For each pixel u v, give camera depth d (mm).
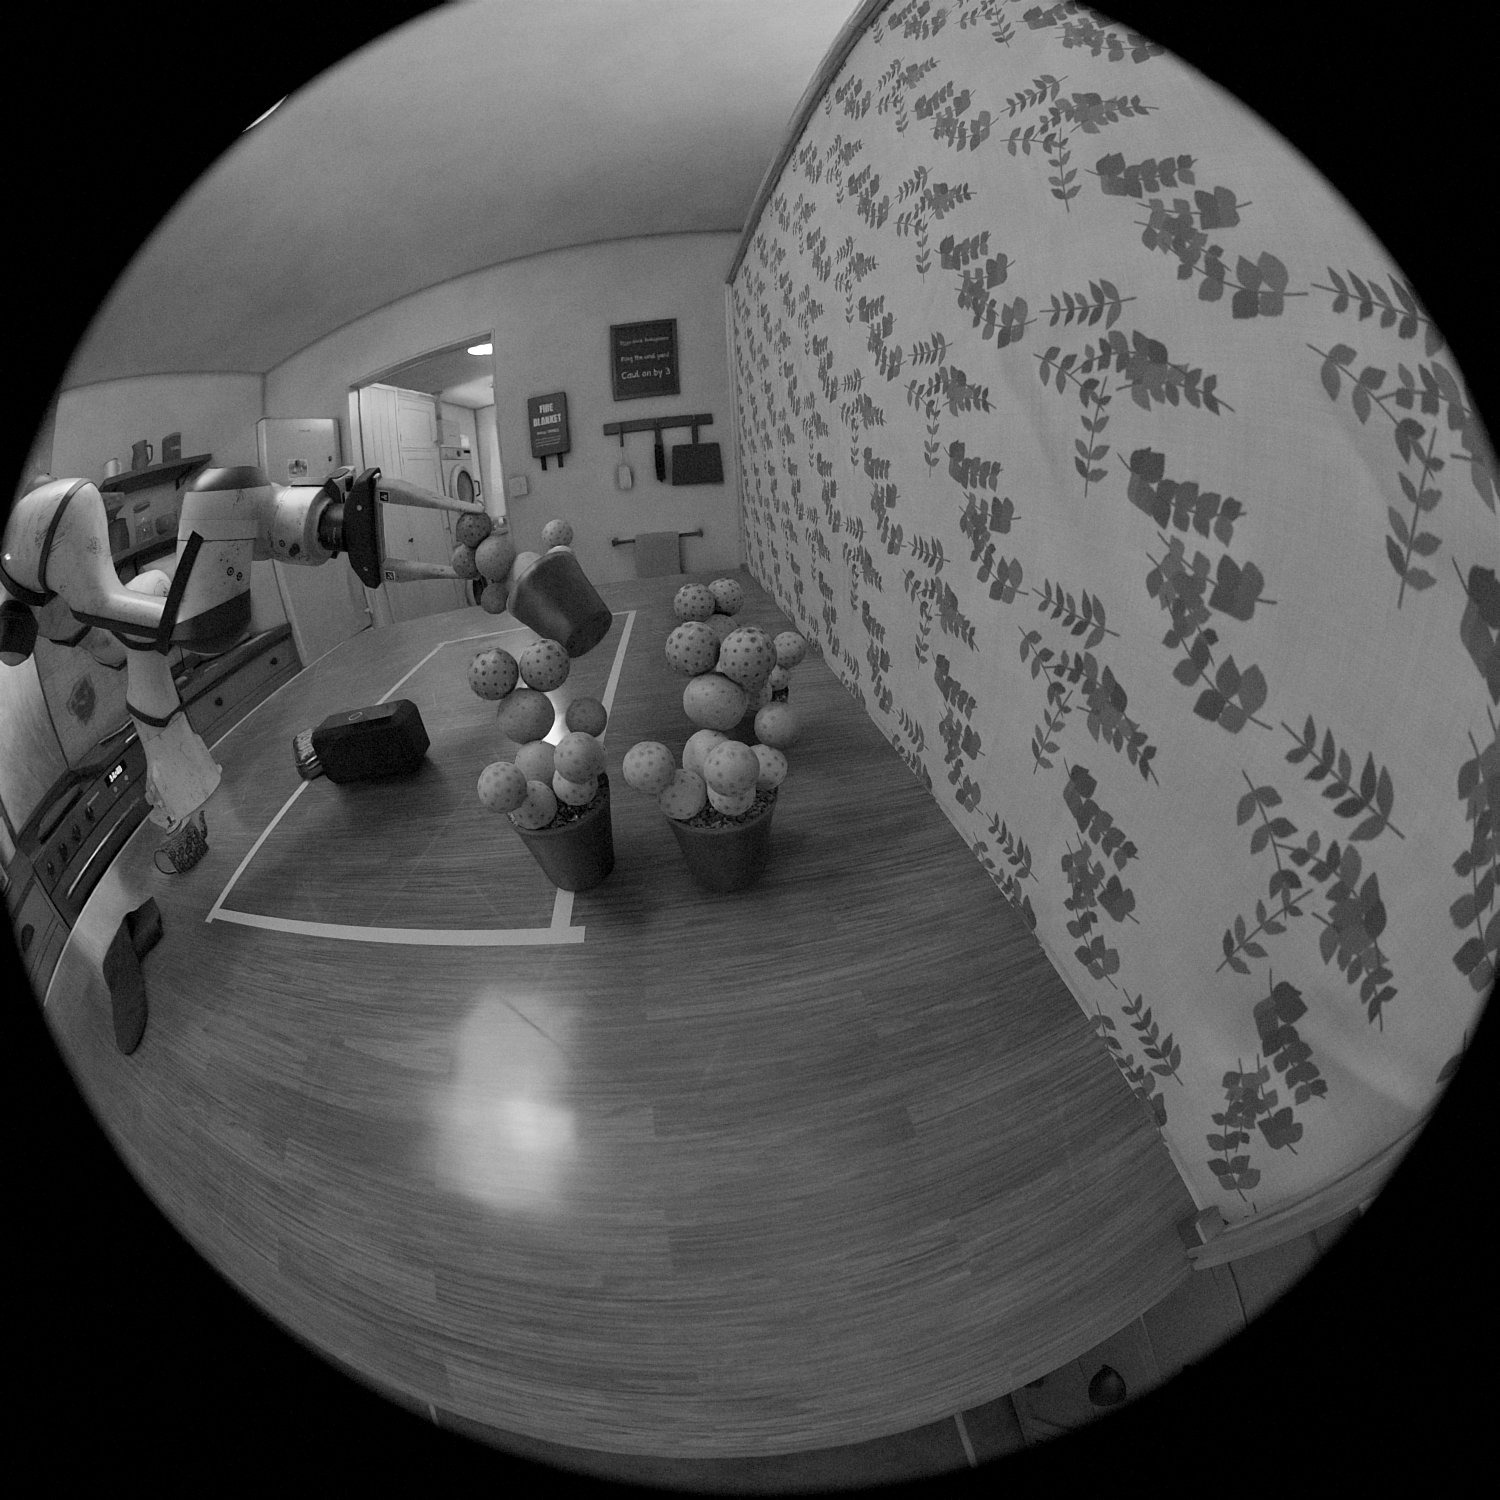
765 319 717
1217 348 87
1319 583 81
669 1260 118
